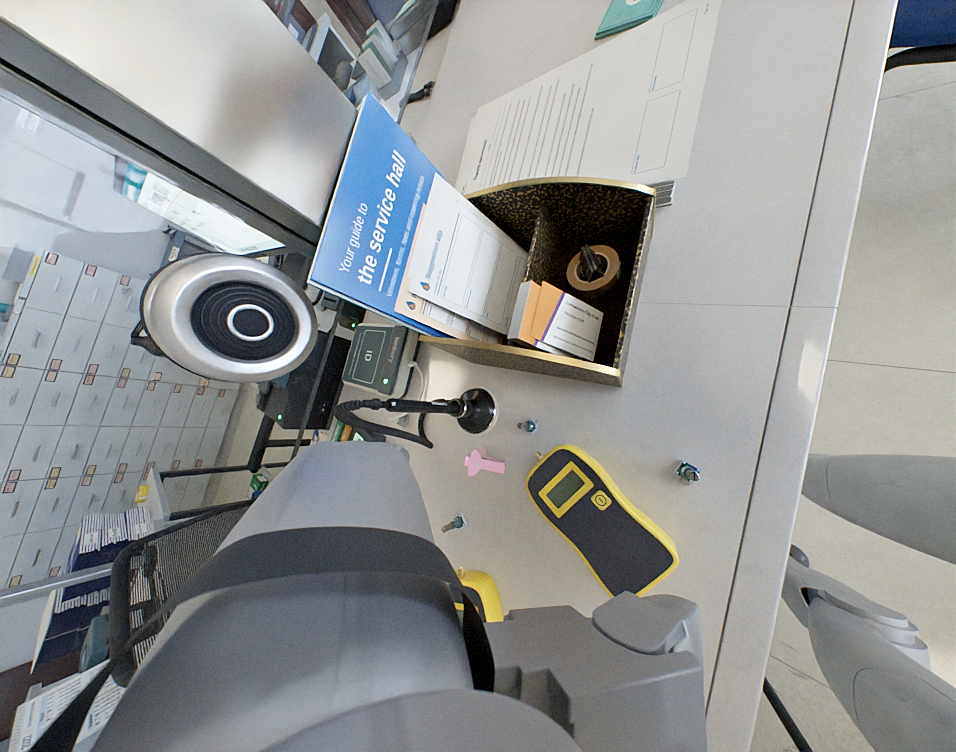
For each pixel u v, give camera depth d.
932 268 0.641
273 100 0.152
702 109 0.265
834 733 0.588
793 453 0.187
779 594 0.179
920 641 0.368
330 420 0.529
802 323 0.198
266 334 0.186
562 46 0.382
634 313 0.243
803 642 0.634
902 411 0.624
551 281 0.297
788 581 0.489
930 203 0.662
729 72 0.258
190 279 0.150
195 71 0.127
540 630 0.055
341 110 0.180
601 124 0.289
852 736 0.576
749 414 0.203
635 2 0.323
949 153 0.662
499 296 0.293
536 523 0.271
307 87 0.163
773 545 0.184
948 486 0.220
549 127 0.327
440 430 0.363
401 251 0.225
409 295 0.235
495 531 0.293
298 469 0.052
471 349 0.247
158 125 0.124
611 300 0.270
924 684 0.265
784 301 0.205
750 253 0.222
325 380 0.507
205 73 0.130
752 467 0.197
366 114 0.188
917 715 0.238
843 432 0.664
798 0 0.239
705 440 0.214
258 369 0.184
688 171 0.260
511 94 0.377
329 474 0.053
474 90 0.476
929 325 0.627
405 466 0.072
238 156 0.145
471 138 0.406
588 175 0.285
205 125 0.133
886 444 0.627
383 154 0.202
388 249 0.215
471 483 0.321
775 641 0.657
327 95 0.172
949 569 0.554
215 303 0.163
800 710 0.618
